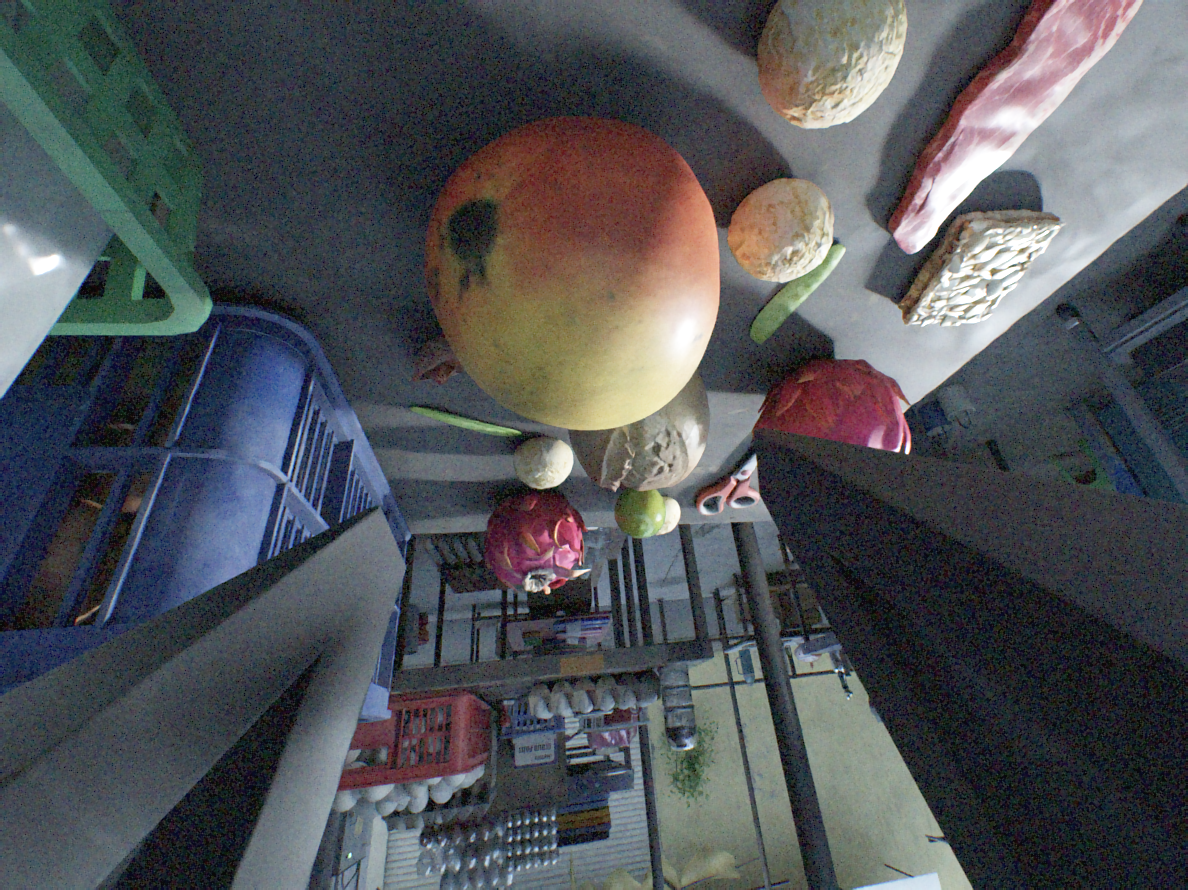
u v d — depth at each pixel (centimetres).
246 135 21.0
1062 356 197.7
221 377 25.4
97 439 23.6
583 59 20.0
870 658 5.0
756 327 34.8
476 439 44.3
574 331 17.0
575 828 222.3
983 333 38.9
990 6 20.0
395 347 33.1
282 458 26.8
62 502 21.8
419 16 18.2
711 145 23.6
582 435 33.4
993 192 27.7
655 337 18.2
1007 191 27.7
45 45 14.1
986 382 208.7
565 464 44.0
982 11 20.1
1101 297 168.4
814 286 31.6
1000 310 36.7
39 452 22.6
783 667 97.3
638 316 17.4
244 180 22.6
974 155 24.3
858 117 23.2
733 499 60.6
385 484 46.5
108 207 15.6
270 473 25.3
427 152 22.5
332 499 35.2
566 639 301.5
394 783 100.9
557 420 21.1
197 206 21.9
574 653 110.7
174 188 19.4
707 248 18.7
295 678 5.0
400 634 172.0
